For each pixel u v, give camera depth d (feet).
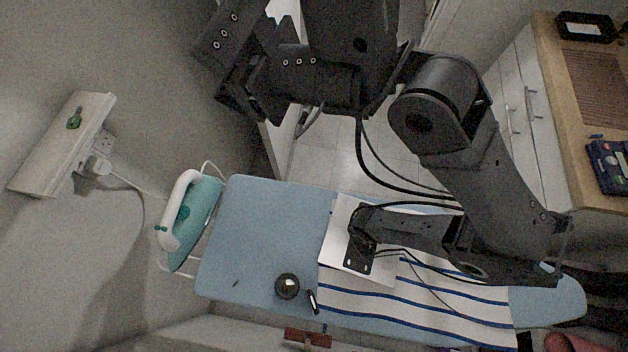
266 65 0.828
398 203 1.632
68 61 1.593
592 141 2.554
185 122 2.937
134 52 2.073
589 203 2.386
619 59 3.131
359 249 2.201
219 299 2.115
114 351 2.220
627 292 2.807
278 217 2.388
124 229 2.290
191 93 2.957
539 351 3.027
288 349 3.330
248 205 2.434
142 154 2.352
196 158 3.313
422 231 1.358
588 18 3.356
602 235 3.022
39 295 1.659
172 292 3.286
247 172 5.509
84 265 1.949
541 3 3.693
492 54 4.550
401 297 2.117
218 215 2.393
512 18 3.947
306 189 2.502
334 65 0.756
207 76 3.240
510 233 0.807
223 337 3.285
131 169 2.252
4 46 1.286
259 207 2.426
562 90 2.931
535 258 0.835
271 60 0.840
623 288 2.809
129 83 2.076
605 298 3.244
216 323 3.951
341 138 6.083
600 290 3.046
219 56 0.657
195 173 2.226
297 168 5.760
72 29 1.585
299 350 3.385
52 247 1.689
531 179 3.114
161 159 2.629
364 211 1.914
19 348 1.593
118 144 2.070
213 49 0.647
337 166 5.785
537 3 3.702
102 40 1.788
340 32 0.611
